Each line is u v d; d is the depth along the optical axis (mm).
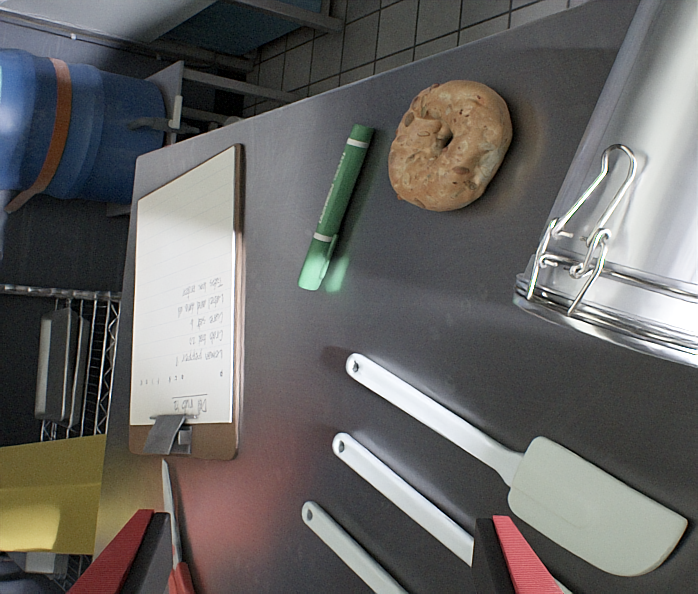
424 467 503
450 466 485
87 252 2490
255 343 686
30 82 1989
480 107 462
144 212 901
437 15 1978
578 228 287
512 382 453
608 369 404
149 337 854
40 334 2319
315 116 646
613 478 389
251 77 2726
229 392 702
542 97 457
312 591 584
